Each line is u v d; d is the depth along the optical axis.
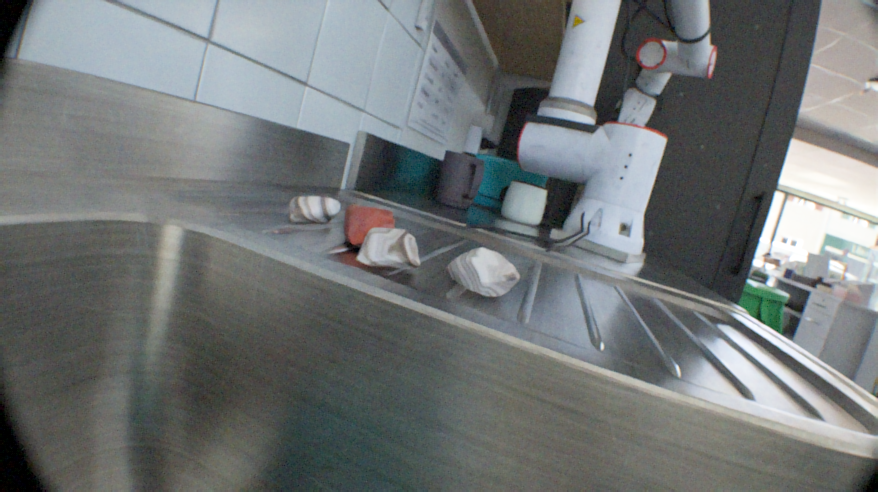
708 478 0.174
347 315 0.212
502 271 0.268
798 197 6.722
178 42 0.310
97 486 0.214
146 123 0.294
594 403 0.186
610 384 0.184
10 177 0.202
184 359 0.235
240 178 0.411
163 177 0.323
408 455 0.206
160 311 0.228
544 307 0.291
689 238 1.461
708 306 0.472
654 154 0.717
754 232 1.345
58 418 0.188
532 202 0.924
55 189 0.209
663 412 0.179
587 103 0.795
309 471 0.219
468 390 0.199
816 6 1.278
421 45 0.763
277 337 0.222
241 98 0.395
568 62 0.787
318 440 0.218
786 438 0.166
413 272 0.286
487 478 0.197
